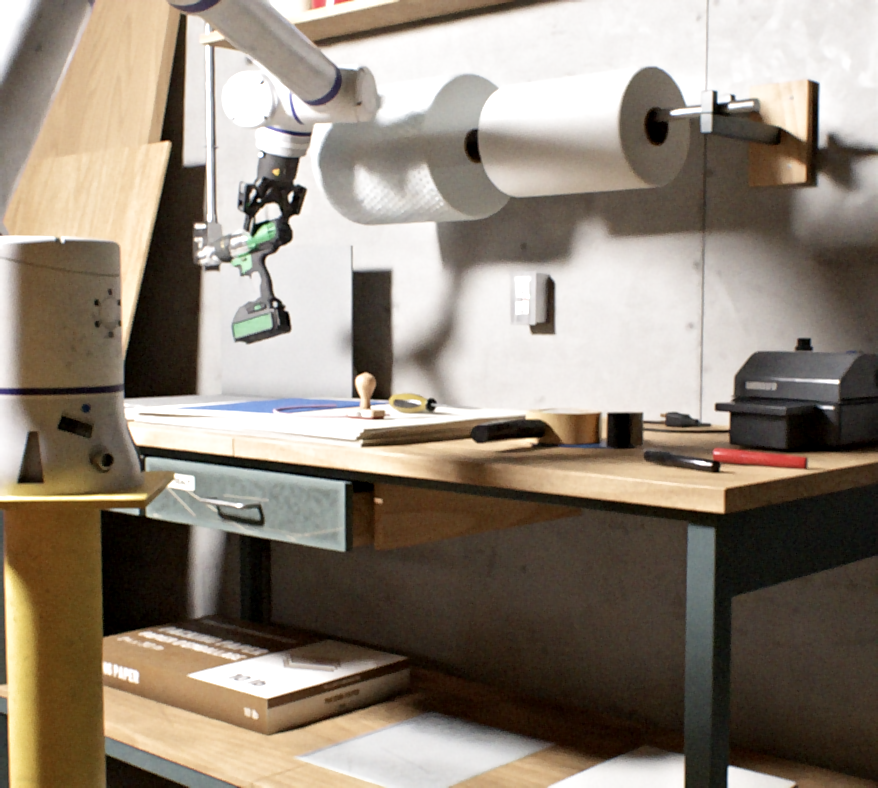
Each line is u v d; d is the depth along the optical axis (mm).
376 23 2891
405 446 2013
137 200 3284
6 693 2754
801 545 1754
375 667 2667
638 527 2558
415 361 2932
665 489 1598
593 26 2560
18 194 3682
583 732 2484
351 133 2538
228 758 2336
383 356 2999
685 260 2453
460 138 2479
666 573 2521
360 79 2257
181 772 2362
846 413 1939
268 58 2058
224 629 2981
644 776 2150
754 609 2398
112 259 1461
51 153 3631
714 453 1784
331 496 2018
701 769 1623
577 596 2668
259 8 1959
